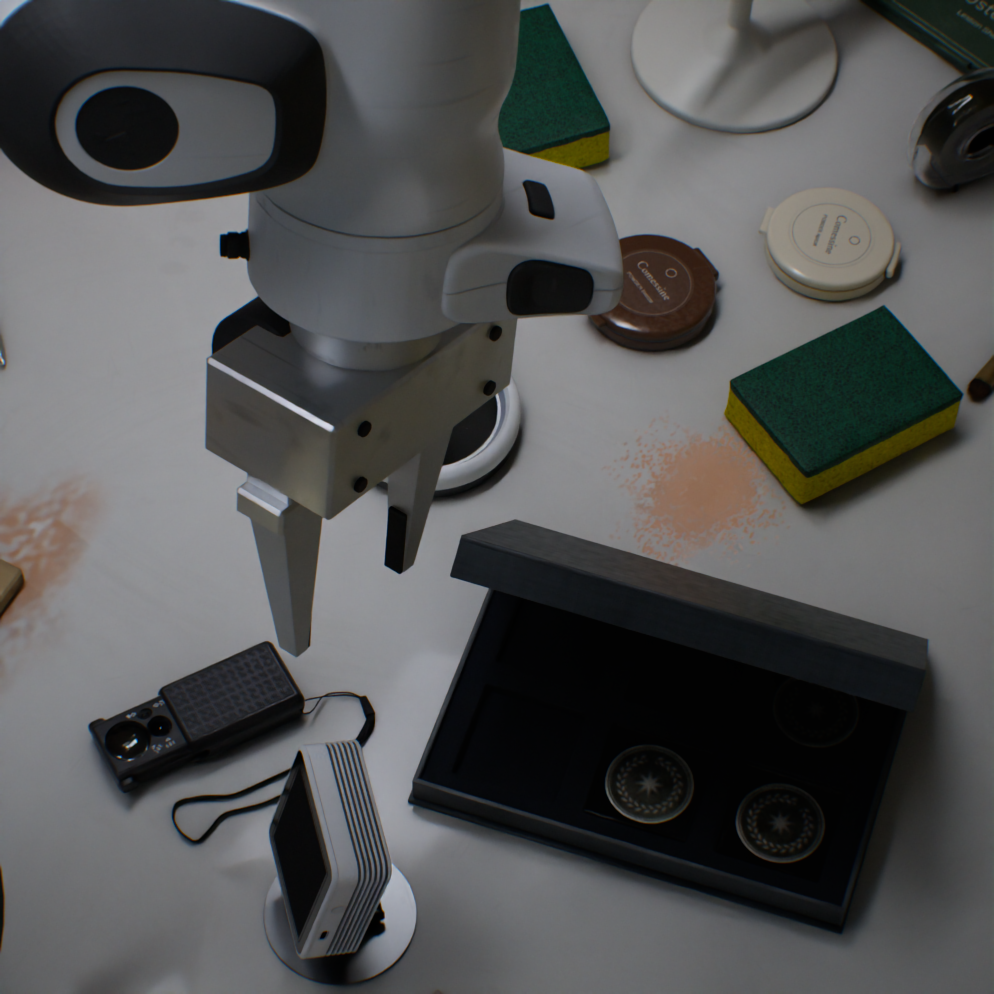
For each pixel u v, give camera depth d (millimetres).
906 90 1493
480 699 1255
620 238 1430
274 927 1205
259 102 820
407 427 952
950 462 1354
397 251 880
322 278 890
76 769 1249
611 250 921
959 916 1216
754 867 1209
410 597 1304
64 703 1268
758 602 1232
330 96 838
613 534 1327
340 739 1261
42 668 1278
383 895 1215
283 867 1171
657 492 1340
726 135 1471
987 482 1348
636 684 1267
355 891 1109
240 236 921
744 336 1395
